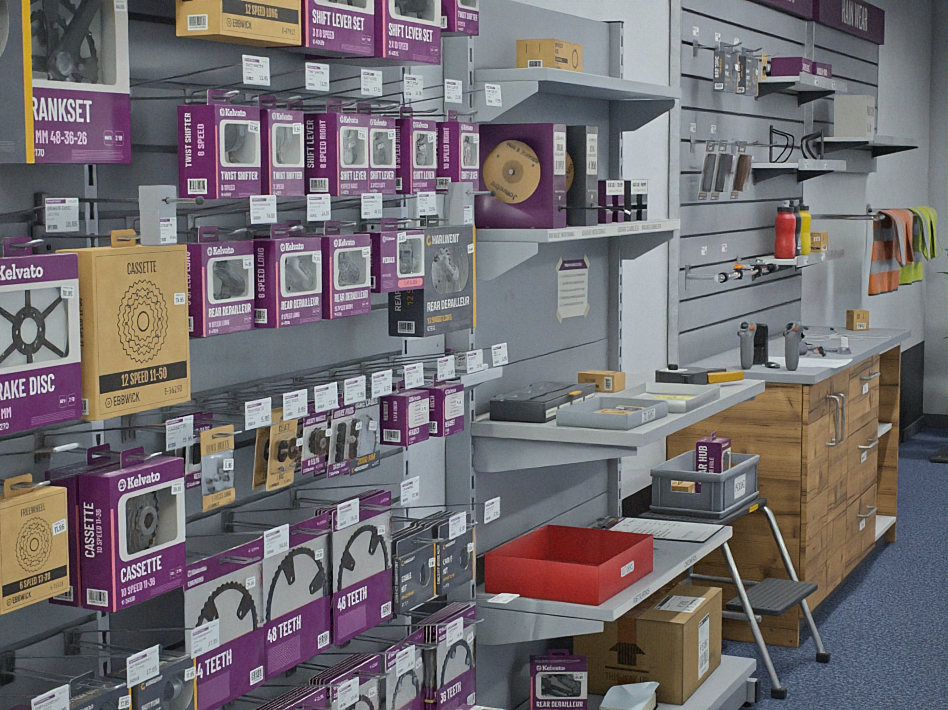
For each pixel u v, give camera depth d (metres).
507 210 3.632
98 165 2.414
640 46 4.765
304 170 2.683
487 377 3.516
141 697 2.280
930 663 4.852
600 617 3.595
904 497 7.361
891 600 5.576
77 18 2.204
